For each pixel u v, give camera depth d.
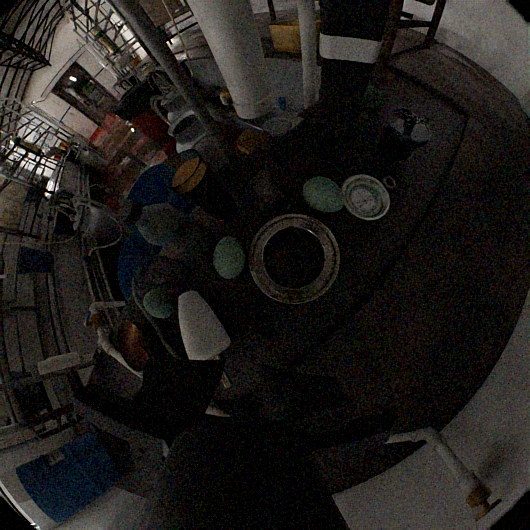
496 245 0.146
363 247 0.246
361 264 0.244
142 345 0.330
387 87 0.269
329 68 0.087
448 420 0.118
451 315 0.169
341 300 0.244
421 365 0.172
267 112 0.278
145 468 0.258
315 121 0.171
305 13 0.116
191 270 0.320
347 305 0.240
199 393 0.064
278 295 0.250
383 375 0.189
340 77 0.093
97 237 1.088
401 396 0.170
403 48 0.249
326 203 0.228
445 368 0.154
